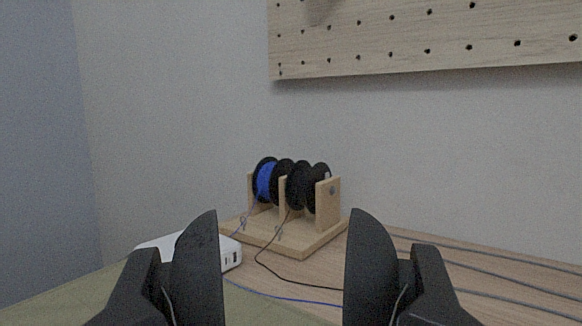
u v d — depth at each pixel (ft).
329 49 1.727
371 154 1.769
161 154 2.904
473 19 1.339
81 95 3.595
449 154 1.545
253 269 1.324
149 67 2.814
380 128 1.719
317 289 1.178
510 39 1.279
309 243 1.446
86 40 3.372
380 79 1.681
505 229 1.459
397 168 1.699
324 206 1.540
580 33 1.162
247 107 2.235
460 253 1.428
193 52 2.465
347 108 1.810
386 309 0.253
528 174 1.380
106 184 3.592
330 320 1.013
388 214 1.765
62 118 3.467
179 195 2.840
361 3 1.593
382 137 1.720
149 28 2.733
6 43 3.049
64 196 3.545
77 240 3.689
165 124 2.804
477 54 1.349
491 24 1.307
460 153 1.518
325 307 1.076
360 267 0.249
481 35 1.331
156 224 3.124
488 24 1.312
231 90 2.297
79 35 3.441
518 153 1.389
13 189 3.183
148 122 2.947
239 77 2.236
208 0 2.296
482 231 1.513
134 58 2.924
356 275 0.247
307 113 1.965
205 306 0.243
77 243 3.691
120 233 3.573
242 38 2.169
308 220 1.718
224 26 2.246
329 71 1.746
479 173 1.485
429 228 1.650
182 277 0.257
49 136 3.386
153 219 3.142
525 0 1.235
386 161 1.727
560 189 1.326
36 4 3.206
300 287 1.192
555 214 1.348
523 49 1.260
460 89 1.479
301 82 1.957
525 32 1.249
